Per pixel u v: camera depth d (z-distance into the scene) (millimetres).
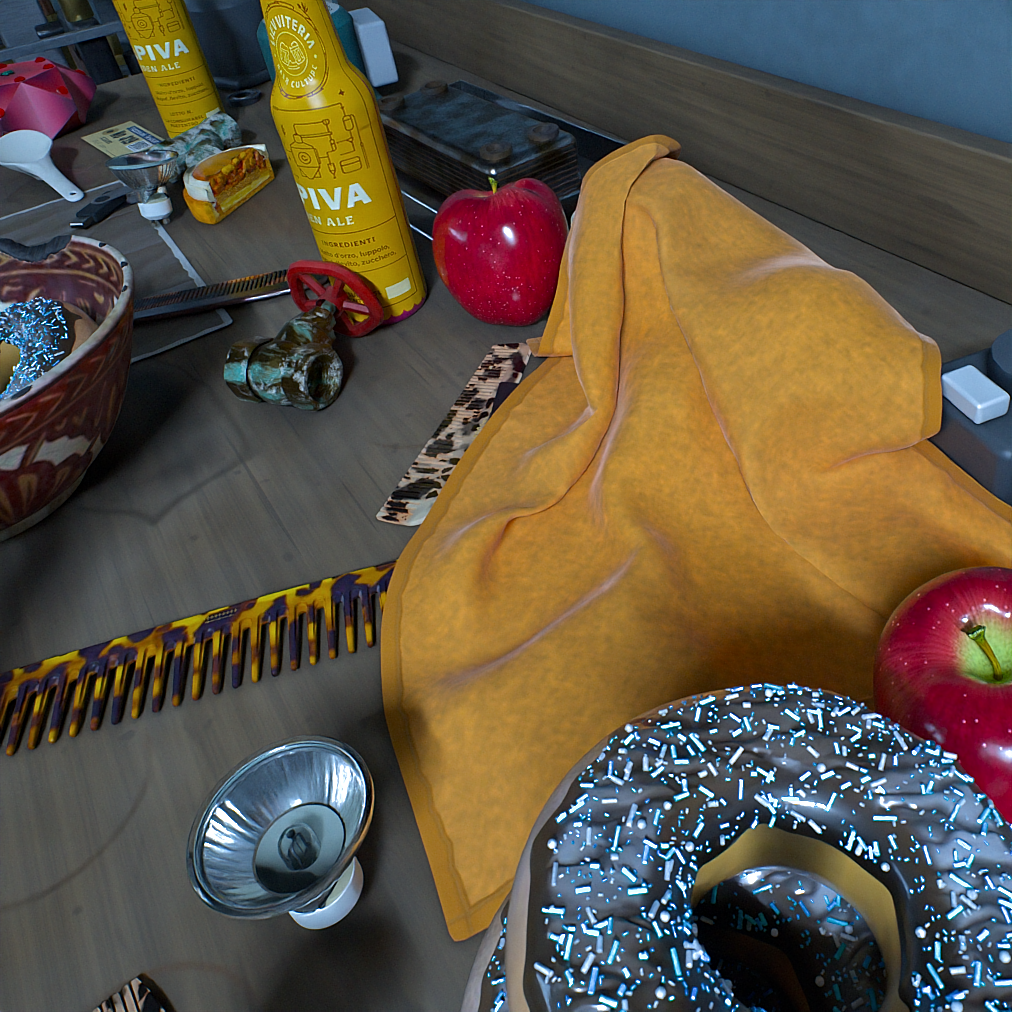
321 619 369
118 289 449
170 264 640
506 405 459
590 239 440
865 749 170
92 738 335
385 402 483
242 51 941
